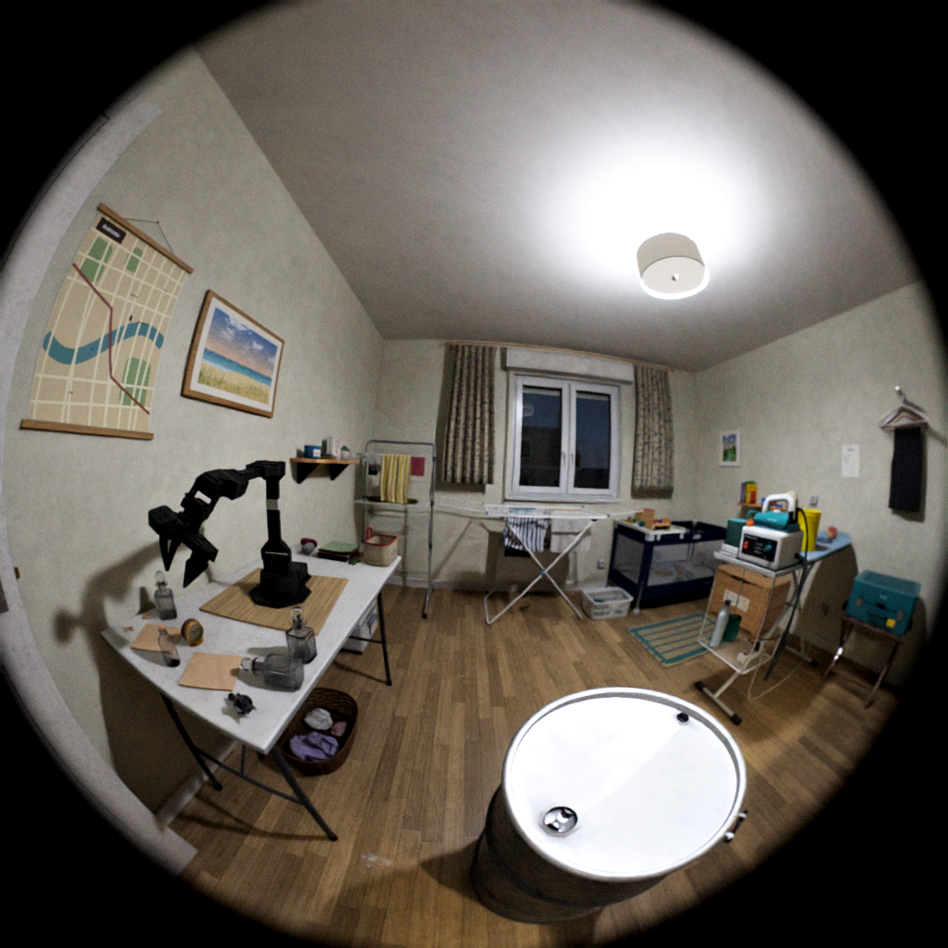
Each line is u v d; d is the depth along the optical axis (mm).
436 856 330
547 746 359
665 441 2555
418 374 2750
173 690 260
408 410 2748
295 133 507
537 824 190
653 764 252
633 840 114
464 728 997
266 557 763
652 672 1251
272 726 296
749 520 844
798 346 1170
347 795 543
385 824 445
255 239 766
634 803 184
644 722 366
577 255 1328
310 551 1224
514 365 2603
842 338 692
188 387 638
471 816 512
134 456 465
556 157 696
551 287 1706
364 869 236
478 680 1376
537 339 2580
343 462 1664
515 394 2805
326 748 723
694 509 2678
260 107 317
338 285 1601
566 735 381
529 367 2600
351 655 1498
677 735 299
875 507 504
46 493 176
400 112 513
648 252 881
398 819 476
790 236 491
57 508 207
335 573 1068
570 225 1098
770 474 1621
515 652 1664
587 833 154
